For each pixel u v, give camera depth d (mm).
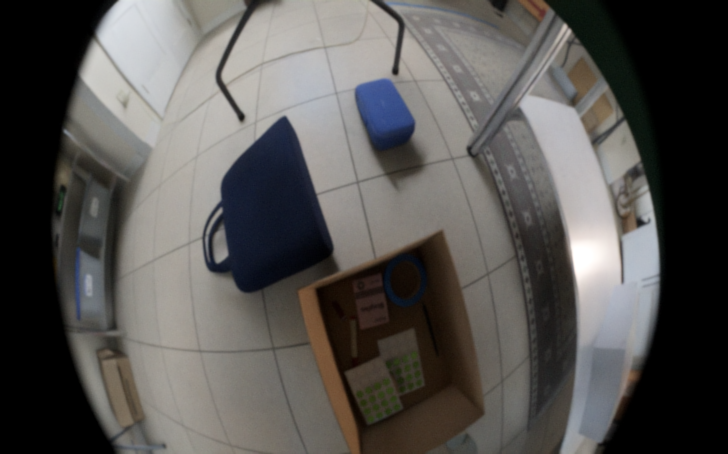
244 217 389
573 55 528
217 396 354
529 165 529
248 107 593
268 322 423
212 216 440
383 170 518
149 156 587
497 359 386
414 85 605
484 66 668
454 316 318
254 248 368
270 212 373
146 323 380
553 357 349
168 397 309
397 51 524
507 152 538
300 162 420
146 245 463
